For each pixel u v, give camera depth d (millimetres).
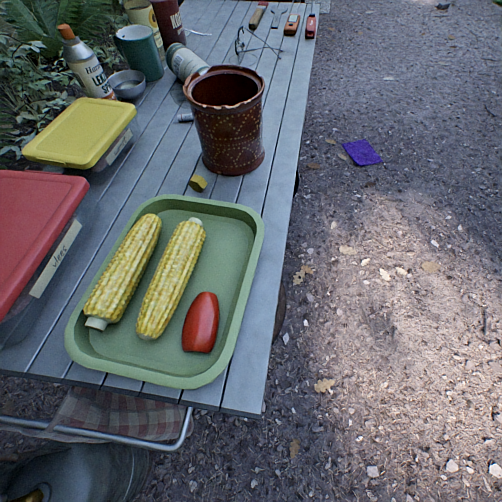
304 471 900
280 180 497
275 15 883
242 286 355
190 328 333
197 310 342
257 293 381
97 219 456
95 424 368
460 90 2072
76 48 497
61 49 2191
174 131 580
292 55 752
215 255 410
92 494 619
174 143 559
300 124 586
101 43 2597
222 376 326
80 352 315
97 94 555
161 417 493
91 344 341
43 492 596
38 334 357
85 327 345
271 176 503
